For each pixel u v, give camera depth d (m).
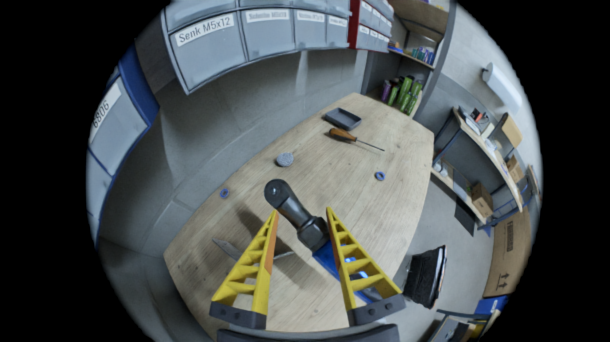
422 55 0.383
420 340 0.370
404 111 0.673
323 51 0.312
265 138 0.387
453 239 0.943
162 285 0.128
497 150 0.557
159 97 0.094
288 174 0.350
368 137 0.427
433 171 1.243
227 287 0.064
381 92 0.746
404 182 0.334
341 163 0.367
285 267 0.234
